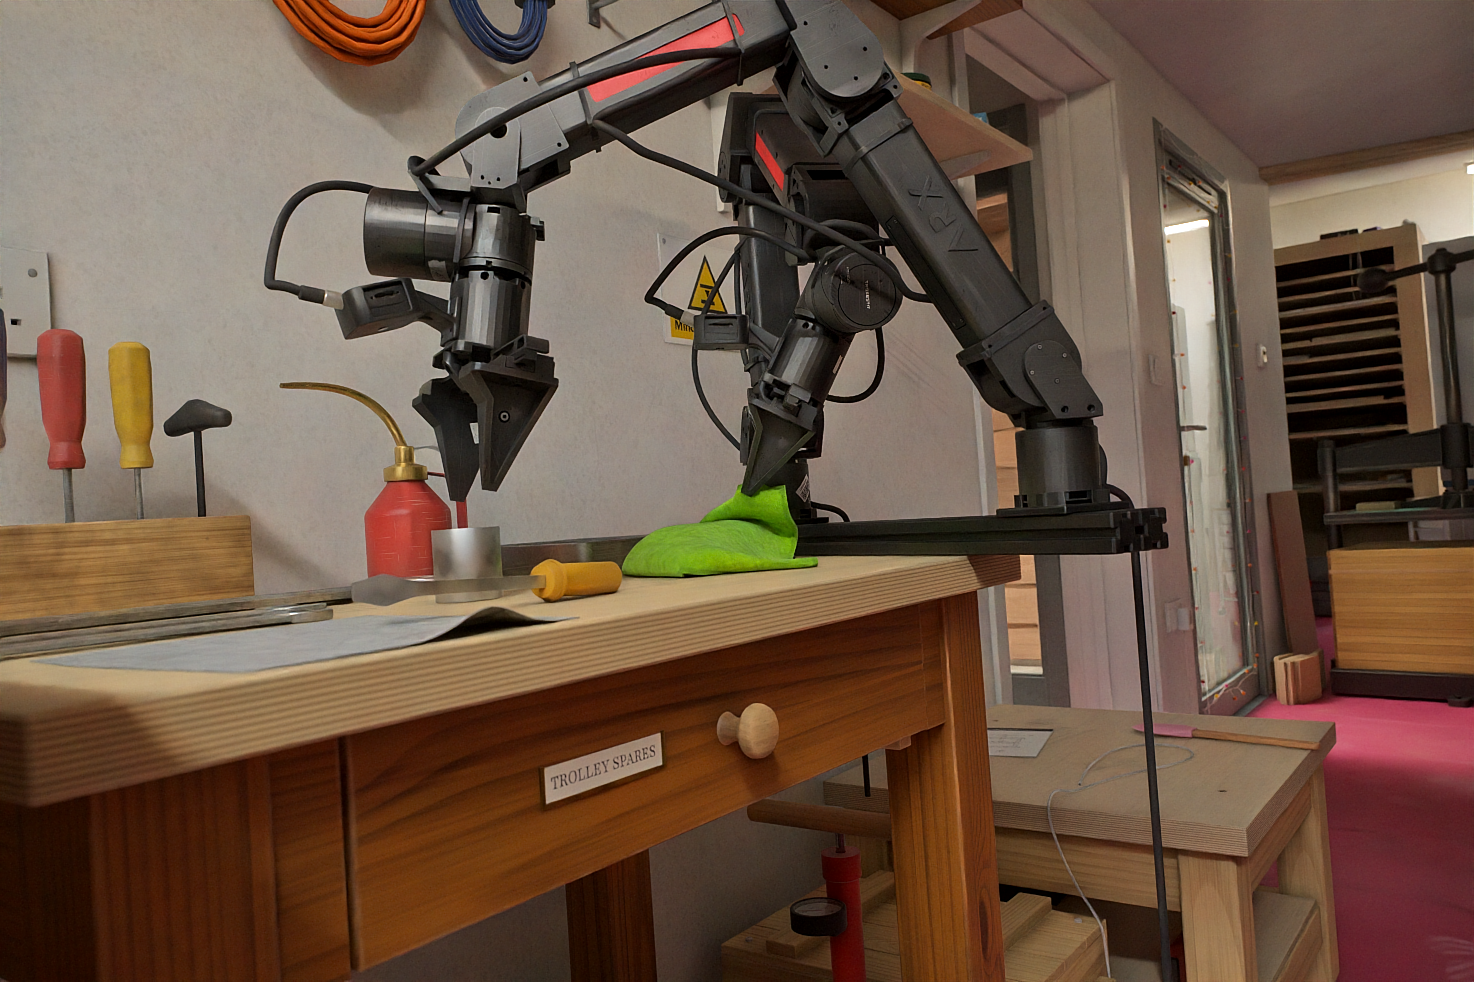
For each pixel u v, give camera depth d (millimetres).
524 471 1279
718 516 970
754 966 1389
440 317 756
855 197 919
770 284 1135
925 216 808
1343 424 8337
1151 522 786
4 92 870
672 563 844
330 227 1096
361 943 471
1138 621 884
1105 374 3197
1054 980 1273
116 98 938
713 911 1497
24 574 739
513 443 745
